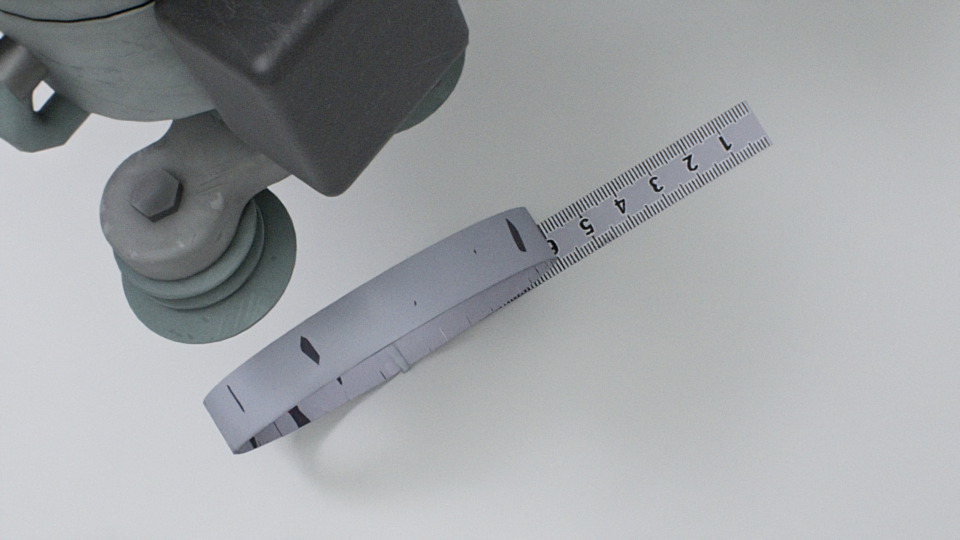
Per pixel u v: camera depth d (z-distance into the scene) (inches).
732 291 17.19
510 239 14.56
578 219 17.26
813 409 17.06
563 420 17.07
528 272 16.23
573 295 17.20
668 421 17.06
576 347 17.15
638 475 17.01
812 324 17.15
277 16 8.66
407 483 17.02
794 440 17.03
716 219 17.27
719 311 17.17
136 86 9.83
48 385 17.16
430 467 17.04
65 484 17.05
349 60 9.03
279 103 8.80
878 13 17.47
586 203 17.28
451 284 14.05
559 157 17.35
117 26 9.26
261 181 11.93
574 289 17.21
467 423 17.08
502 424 17.08
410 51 9.46
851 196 17.28
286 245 12.50
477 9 17.51
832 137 17.34
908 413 17.05
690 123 17.37
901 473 16.99
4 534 17.01
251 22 8.68
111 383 17.15
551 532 16.96
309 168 9.45
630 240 17.25
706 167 17.30
